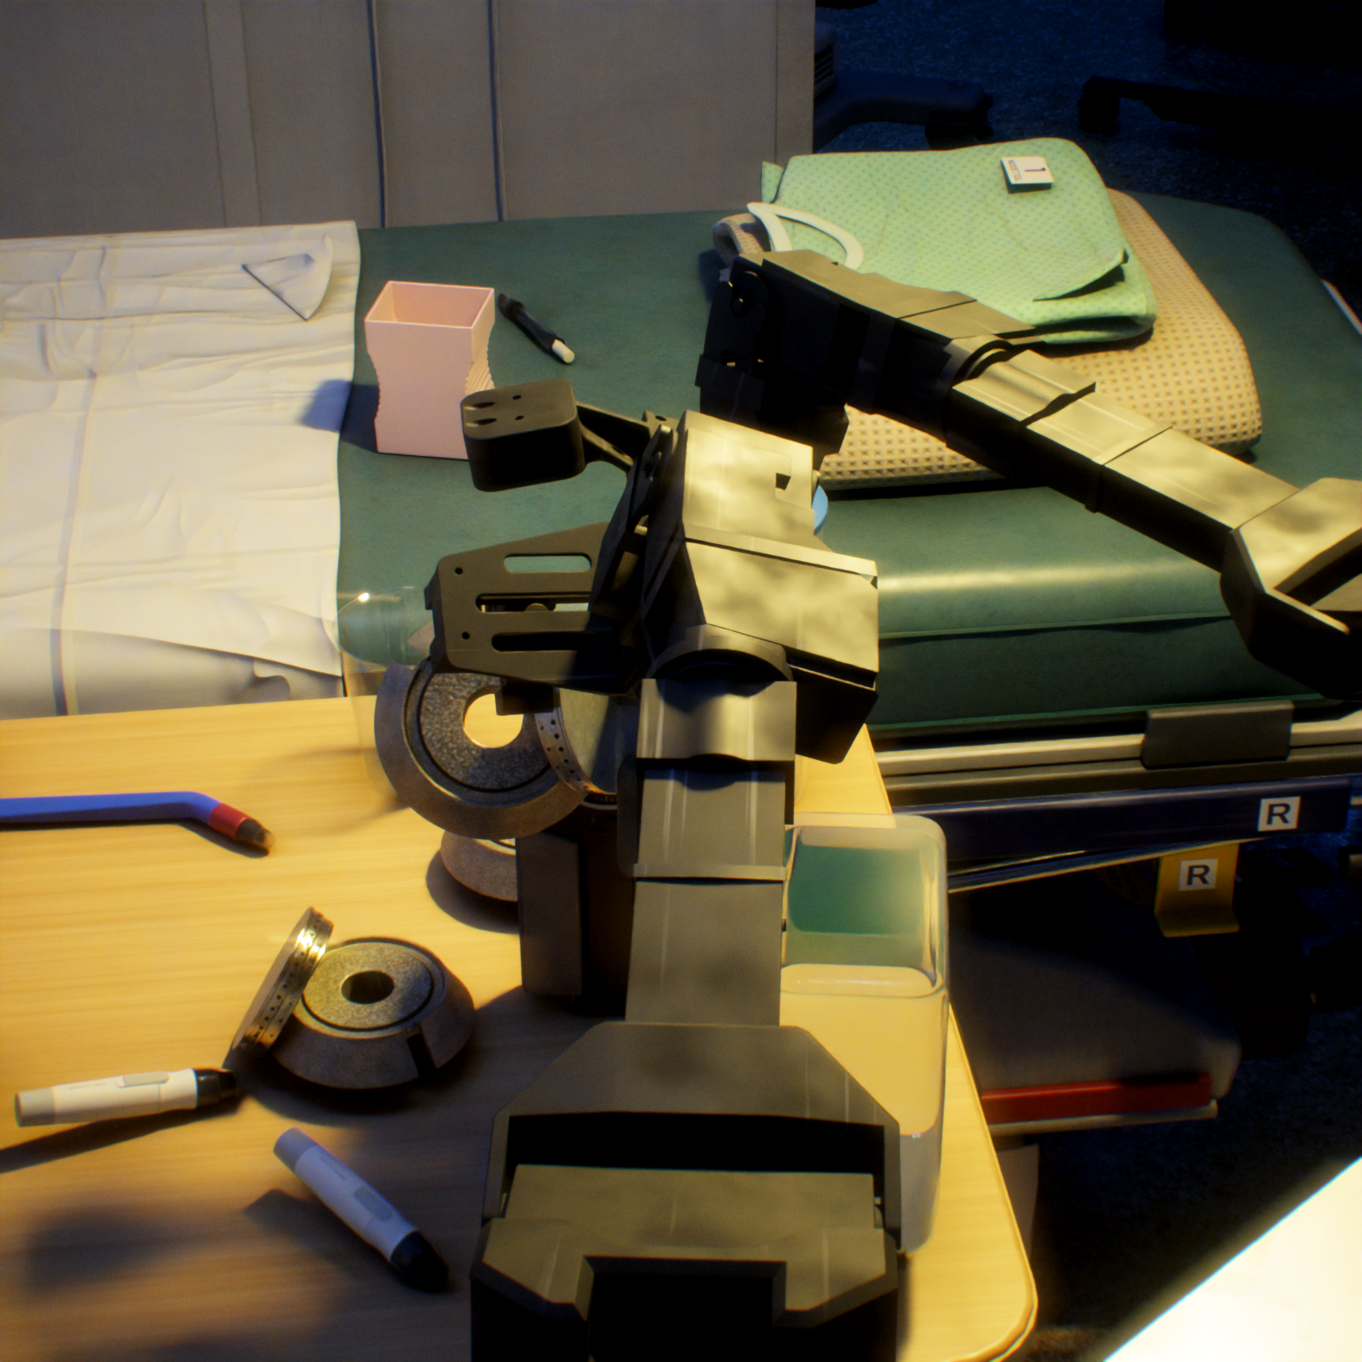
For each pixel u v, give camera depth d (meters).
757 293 1.117
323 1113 1.246
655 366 2.098
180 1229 1.185
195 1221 1.189
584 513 1.907
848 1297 0.624
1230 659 1.876
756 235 2.117
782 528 0.875
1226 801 1.849
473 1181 1.209
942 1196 1.200
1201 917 1.935
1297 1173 2.407
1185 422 1.925
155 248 2.275
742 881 0.768
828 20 4.872
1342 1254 1.229
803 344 1.108
